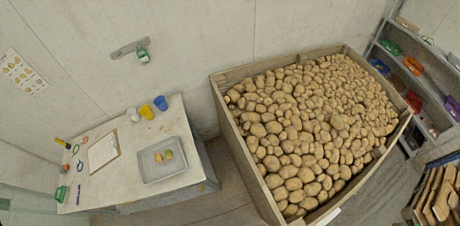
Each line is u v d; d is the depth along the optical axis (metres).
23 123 0.419
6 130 0.336
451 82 0.712
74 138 0.751
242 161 0.846
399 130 0.671
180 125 0.828
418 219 0.677
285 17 0.852
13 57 0.225
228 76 1.011
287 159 0.701
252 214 1.228
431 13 0.692
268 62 1.055
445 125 0.855
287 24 0.904
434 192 0.686
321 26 1.018
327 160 0.678
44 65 0.365
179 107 0.901
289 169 0.675
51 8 0.251
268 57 1.096
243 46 0.931
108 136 0.772
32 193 0.484
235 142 0.829
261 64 1.044
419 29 0.843
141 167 0.653
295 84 0.990
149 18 0.553
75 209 0.461
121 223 1.062
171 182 0.640
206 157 1.375
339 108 0.851
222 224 1.171
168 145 0.753
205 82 1.043
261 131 0.796
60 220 0.632
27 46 0.257
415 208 0.761
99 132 0.792
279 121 0.826
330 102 0.880
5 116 0.302
